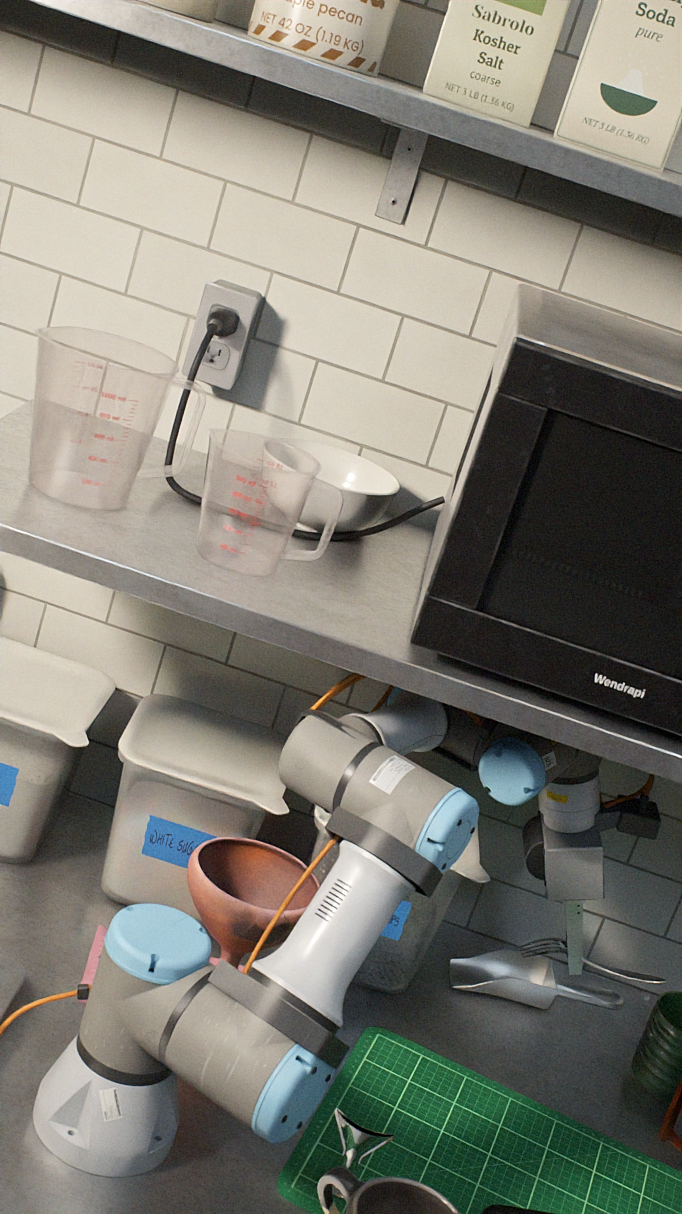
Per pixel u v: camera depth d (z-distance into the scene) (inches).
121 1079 51.44
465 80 55.81
